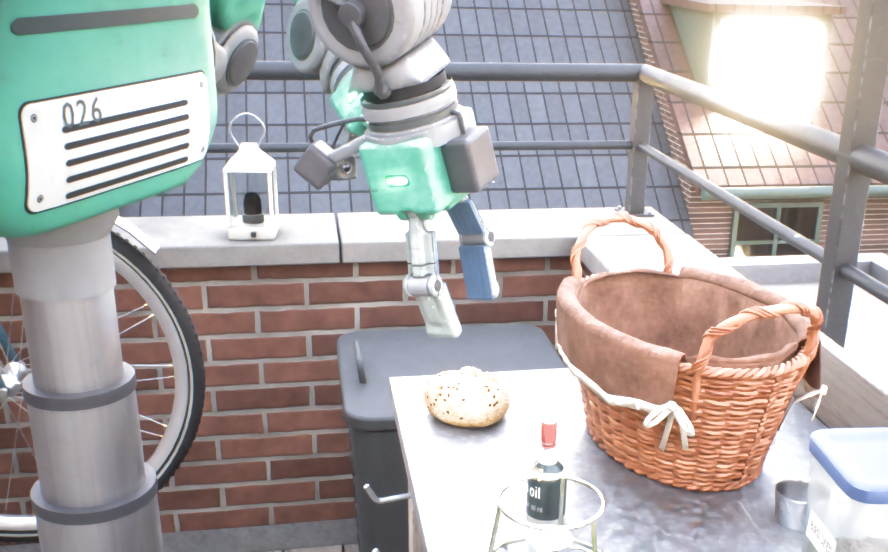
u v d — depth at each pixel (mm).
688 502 1054
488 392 1193
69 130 975
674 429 1043
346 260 2297
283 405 2423
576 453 1148
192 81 1154
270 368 2382
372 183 690
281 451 2465
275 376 2392
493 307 2436
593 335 1052
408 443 1159
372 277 2350
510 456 1137
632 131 2522
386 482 1865
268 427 2436
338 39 639
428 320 728
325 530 2567
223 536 2517
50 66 945
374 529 1909
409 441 1164
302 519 2544
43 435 1171
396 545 1925
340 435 2480
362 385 1931
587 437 1186
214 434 2415
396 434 1829
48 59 942
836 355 1202
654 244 2337
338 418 2463
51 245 1088
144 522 1245
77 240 1097
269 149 2359
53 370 1145
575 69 2422
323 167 715
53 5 939
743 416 1017
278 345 2366
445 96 667
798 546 983
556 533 938
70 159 984
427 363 2040
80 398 1150
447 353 2093
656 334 1272
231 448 2437
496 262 2396
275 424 2436
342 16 619
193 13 1142
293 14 1019
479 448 1153
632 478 1098
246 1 1265
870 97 1497
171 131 1129
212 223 2394
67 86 969
